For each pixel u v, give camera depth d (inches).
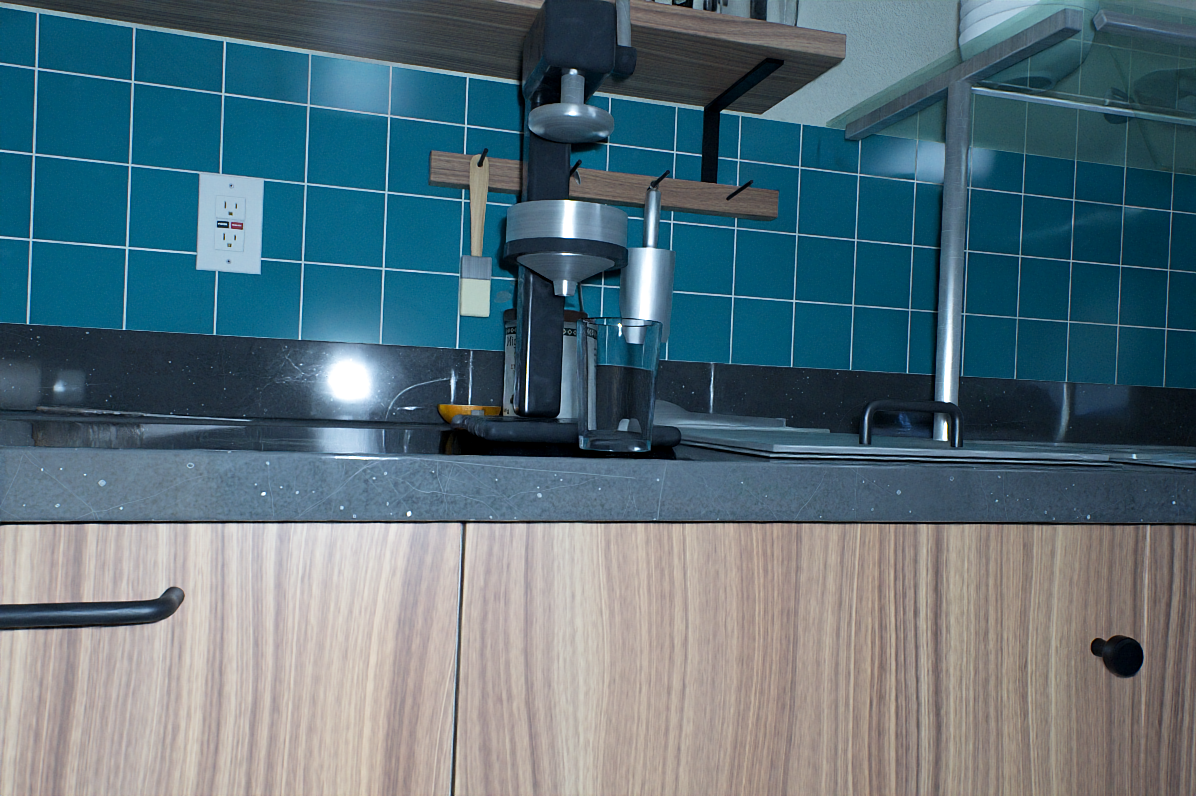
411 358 45.49
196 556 21.05
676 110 50.25
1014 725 27.55
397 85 45.98
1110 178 58.68
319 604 21.83
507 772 23.16
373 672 22.20
